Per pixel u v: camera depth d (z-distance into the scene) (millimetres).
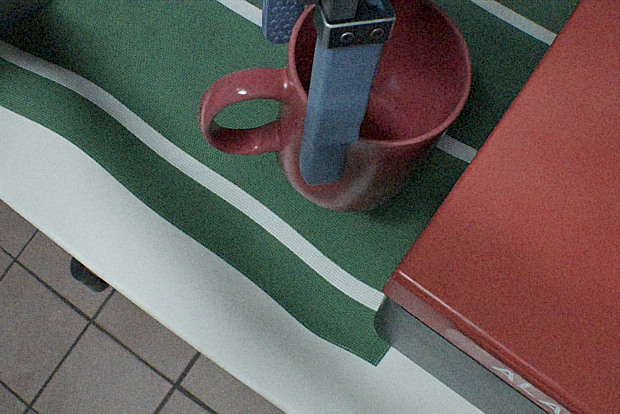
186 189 431
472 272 253
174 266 419
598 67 277
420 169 436
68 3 468
